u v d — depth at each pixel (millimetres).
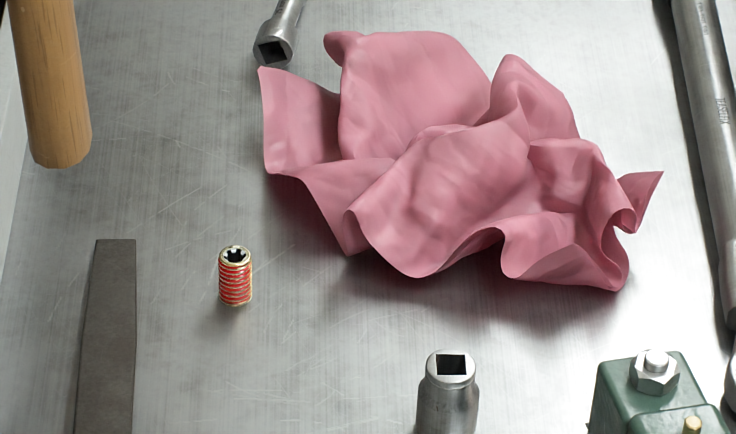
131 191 964
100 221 945
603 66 1061
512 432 844
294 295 908
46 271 916
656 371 732
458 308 905
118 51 1057
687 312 908
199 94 1029
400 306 905
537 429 846
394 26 1084
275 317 896
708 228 956
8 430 836
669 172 990
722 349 890
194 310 898
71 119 767
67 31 743
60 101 759
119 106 1018
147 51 1058
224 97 1027
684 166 994
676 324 902
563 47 1074
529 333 894
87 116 783
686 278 927
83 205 954
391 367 873
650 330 898
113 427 823
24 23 731
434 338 889
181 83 1036
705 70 1016
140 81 1036
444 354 827
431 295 912
